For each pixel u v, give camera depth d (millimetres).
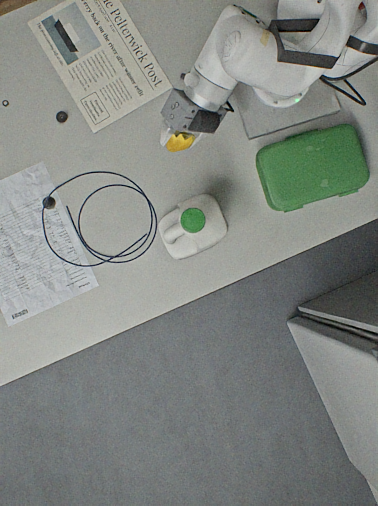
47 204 984
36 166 1004
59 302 987
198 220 750
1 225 997
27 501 1686
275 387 1706
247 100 994
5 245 994
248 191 1000
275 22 652
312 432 1697
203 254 993
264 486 1687
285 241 994
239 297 1724
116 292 989
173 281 990
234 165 1003
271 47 630
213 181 1001
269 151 930
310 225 995
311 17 693
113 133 1007
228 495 1685
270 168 928
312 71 667
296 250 993
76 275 991
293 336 1655
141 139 1007
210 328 1718
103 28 1015
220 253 993
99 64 1011
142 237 991
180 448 1695
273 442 1695
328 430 1697
